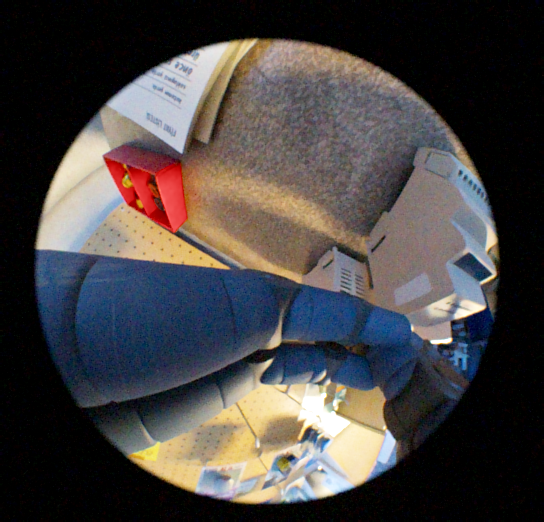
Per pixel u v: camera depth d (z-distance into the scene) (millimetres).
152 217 133
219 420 125
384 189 55
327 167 62
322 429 171
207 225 167
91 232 93
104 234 104
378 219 76
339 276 104
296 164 68
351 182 64
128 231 135
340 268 108
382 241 70
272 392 202
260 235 153
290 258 176
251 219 133
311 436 148
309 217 107
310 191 84
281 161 69
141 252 147
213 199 120
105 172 100
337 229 105
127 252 131
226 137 58
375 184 56
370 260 86
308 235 127
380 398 201
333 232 111
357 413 220
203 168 86
